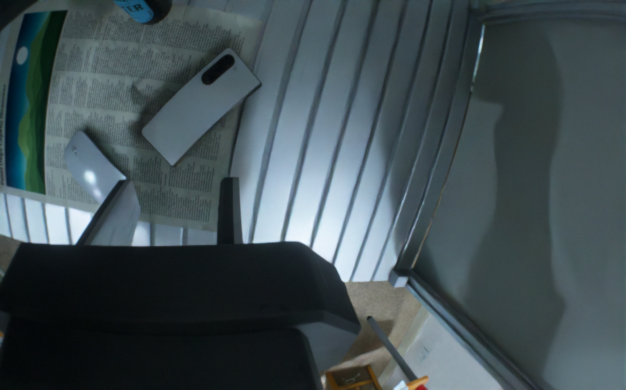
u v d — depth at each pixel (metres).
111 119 0.257
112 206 0.083
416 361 1.833
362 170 0.413
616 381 0.116
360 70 0.356
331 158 0.384
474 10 0.363
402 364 1.310
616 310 0.157
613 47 0.167
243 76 0.291
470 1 0.363
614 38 0.160
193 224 0.343
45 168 0.230
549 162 0.289
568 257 0.244
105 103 0.246
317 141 0.368
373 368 2.052
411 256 0.518
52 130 0.221
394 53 0.365
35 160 0.219
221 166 0.332
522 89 0.332
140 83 0.258
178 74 0.273
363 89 0.364
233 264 0.059
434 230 0.495
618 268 0.170
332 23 0.315
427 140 0.435
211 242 0.361
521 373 0.250
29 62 0.170
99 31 0.209
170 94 0.278
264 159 0.362
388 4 0.329
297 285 0.058
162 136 0.280
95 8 0.193
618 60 0.164
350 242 0.448
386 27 0.341
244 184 0.352
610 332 0.155
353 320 0.064
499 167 0.374
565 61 0.251
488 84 0.399
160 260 0.055
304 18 0.311
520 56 0.330
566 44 0.243
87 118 0.241
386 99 0.382
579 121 0.241
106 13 0.203
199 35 0.265
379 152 0.409
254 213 0.383
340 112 0.365
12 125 0.183
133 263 0.051
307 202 0.394
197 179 0.326
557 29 0.252
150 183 0.303
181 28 0.253
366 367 1.979
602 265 0.193
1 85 0.152
